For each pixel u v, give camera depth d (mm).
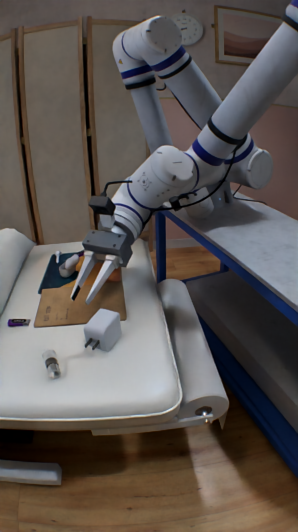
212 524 685
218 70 1767
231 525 675
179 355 747
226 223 1122
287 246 945
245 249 928
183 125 1938
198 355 734
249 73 506
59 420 449
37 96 1547
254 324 1181
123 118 1774
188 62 750
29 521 660
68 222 1974
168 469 880
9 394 463
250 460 888
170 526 688
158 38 657
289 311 698
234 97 551
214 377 680
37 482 758
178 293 976
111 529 674
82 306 689
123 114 1762
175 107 1870
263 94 516
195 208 1042
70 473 850
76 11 1439
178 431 1022
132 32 685
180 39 689
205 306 1326
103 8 1456
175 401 489
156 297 746
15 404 449
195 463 897
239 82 534
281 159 2134
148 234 2237
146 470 877
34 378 500
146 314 673
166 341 609
